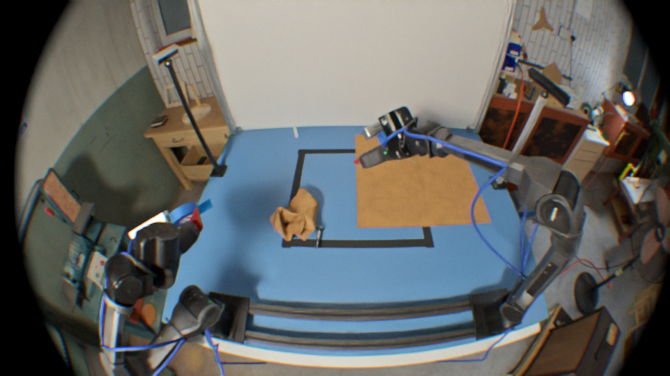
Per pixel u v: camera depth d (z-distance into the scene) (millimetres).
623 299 924
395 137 498
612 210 1638
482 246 650
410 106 961
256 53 774
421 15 660
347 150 939
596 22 758
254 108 968
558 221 231
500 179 778
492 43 699
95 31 663
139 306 1016
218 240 684
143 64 1301
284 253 661
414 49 764
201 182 2067
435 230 698
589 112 1194
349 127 1039
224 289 581
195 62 1415
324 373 1088
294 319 537
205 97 1657
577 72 1198
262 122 1028
